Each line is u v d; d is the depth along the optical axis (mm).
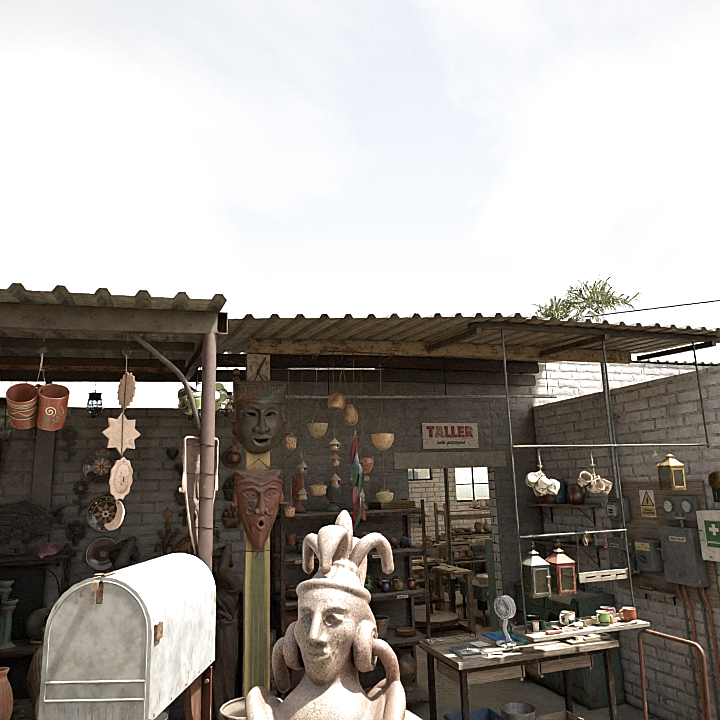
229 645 4862
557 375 6999
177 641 2004
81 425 5244
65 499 5092
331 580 1708
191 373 4760
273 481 4049
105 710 1755
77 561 5027
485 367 6491
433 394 6424
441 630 8100
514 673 4010
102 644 1792
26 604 4797
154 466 5371
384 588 5432
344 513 1958
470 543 11266
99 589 1822
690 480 4778
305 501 5748
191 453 2608
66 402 2402
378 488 6012
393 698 1613
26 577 4834
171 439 5464
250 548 4017
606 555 5619
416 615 8185
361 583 1967
